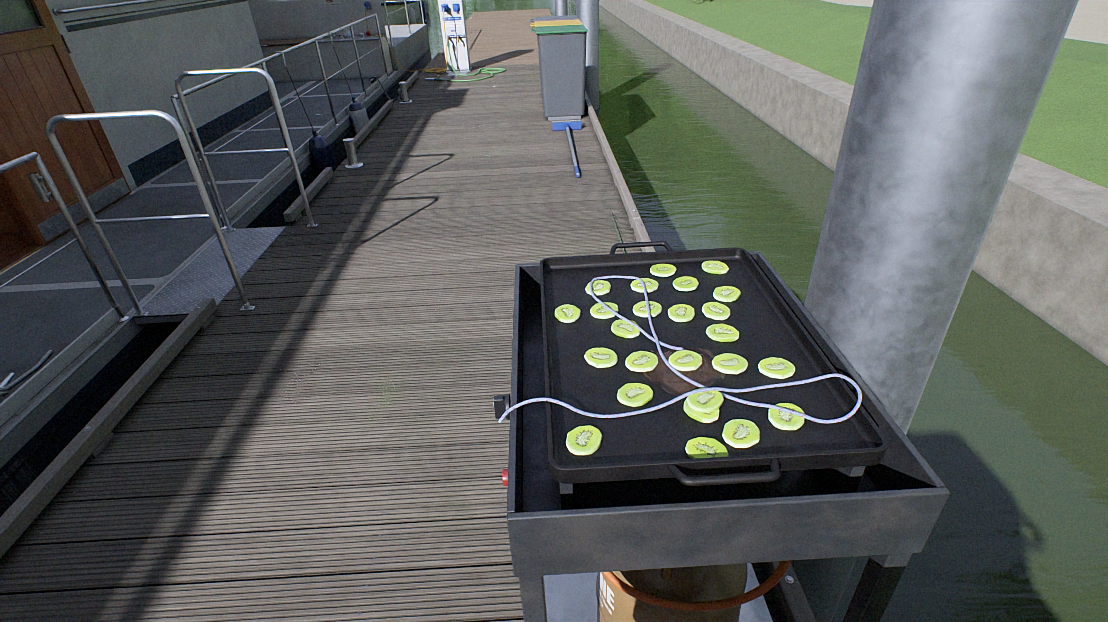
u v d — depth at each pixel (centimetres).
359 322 245.6
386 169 422.9
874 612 77.7
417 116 560.9
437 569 145.1
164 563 149.7
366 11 753.1
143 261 305.6
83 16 369.8
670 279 105.9
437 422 190.9
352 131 581.1
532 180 389.7
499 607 136.0
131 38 413.2
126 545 154.8
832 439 70.5
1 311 266.0
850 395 74.1
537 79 698.3
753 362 84.0
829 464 66.7
